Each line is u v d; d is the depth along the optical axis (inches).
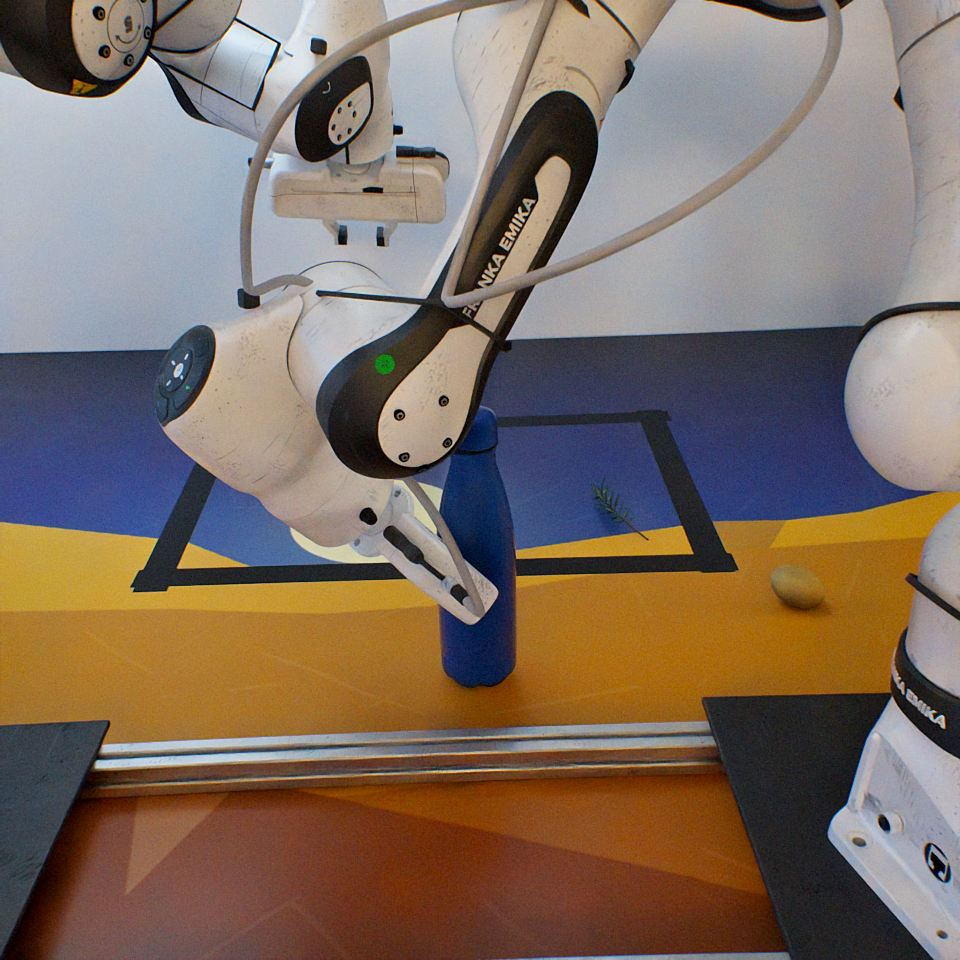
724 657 38.90
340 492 29.60
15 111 64.01
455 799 32.84
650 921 28.67
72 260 68.04
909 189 66.99
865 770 28.55
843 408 58.92
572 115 24.74
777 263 68.91
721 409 59.35
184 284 68.82
